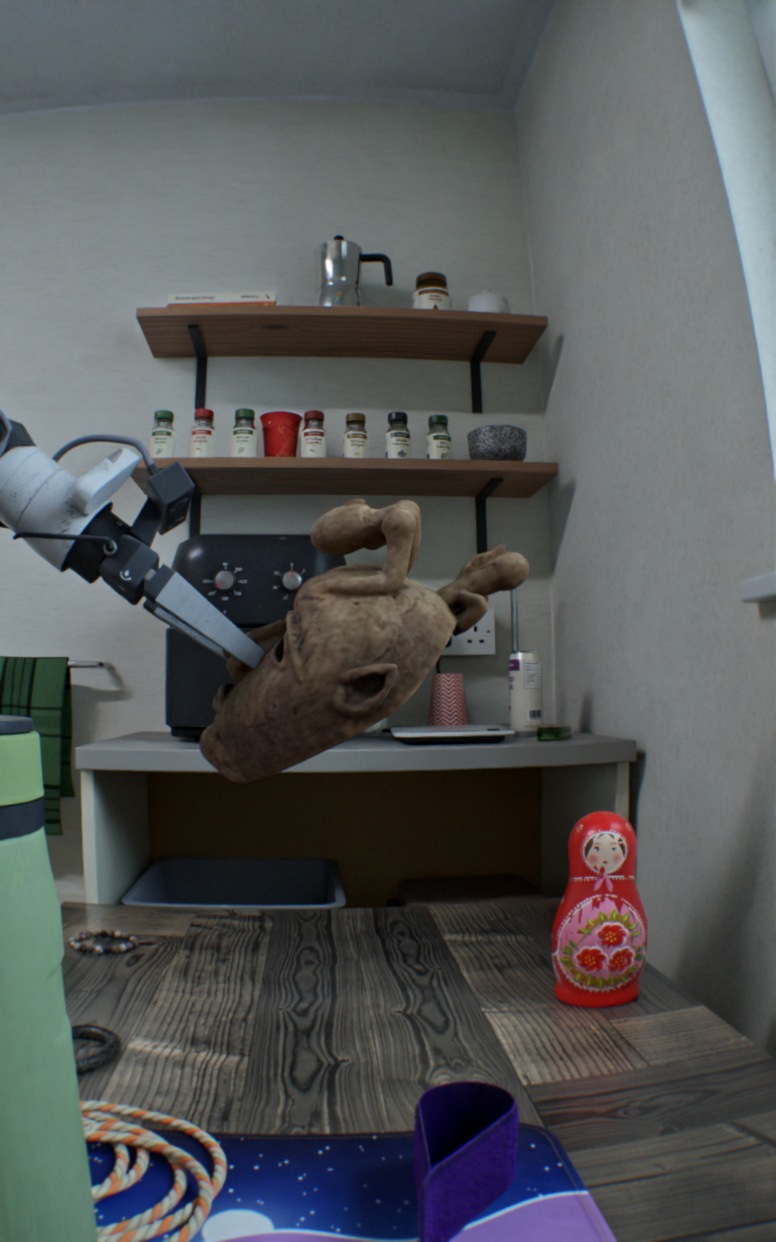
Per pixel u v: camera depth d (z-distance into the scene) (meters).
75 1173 0.187
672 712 1.007
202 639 0.713
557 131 1.387
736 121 0.814
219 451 1.522
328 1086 0.453
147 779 1.415
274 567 1.170
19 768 0.199
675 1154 0.341
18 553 1.466
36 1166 0.173
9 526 0.646
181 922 0.825
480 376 1.579
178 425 1.521
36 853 0.202
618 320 1.169
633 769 1.130
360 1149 0.369
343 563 1.214
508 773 1.474
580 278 1.329
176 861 1.361
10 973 0.180
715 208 0.831
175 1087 0.440
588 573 1.340
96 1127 0.358
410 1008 0.591
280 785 1.436
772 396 0.769
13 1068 0.175
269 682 0.636
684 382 0.959
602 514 1.271
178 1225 0.289
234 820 1.421
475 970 0.678
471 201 1.634
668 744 1.015
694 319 0.918
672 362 0.990
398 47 1.465
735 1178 0.310
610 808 1.123
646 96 0.974
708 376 0.893
